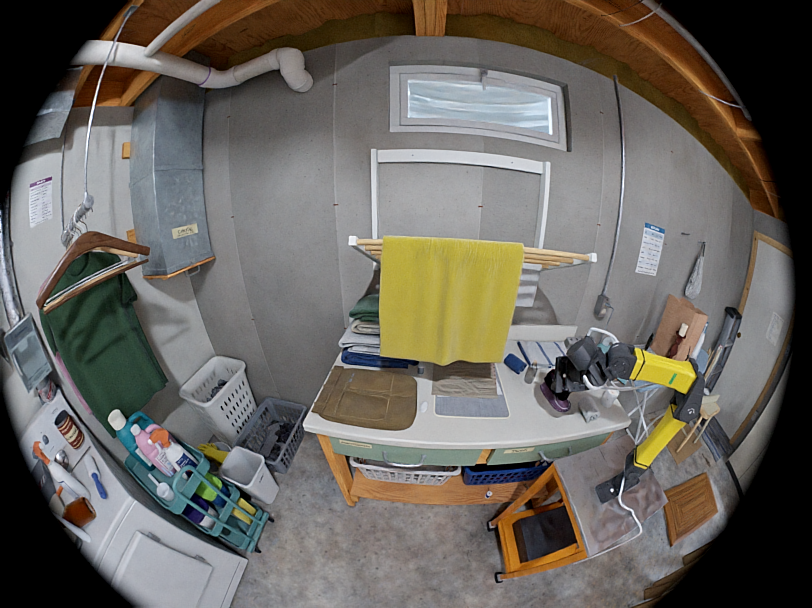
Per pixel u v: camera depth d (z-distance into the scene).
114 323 0.502
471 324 0.617
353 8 0.516
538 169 0.751
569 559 0.265
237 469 0.950
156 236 0.717
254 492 0.840
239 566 0.489
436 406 0.727
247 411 1.364
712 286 0.685
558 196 0.794
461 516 0.952
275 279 1.129
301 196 0.941
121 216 0.635
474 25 0.553
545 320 1.030
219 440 1.304
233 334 1.343
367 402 0.698
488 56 0.584
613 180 0.698
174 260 0.820
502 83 0.663
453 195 0.869
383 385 0.778
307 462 1.286
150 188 0.622
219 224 1.038
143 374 0.636
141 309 0.842
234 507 0.674
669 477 0.591
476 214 0.887
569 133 0.681
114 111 0.326
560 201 0.801
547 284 0.957
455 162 0.798
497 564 0.633
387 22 0.585
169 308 1.056
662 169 0.575
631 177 0.662
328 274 1.080
